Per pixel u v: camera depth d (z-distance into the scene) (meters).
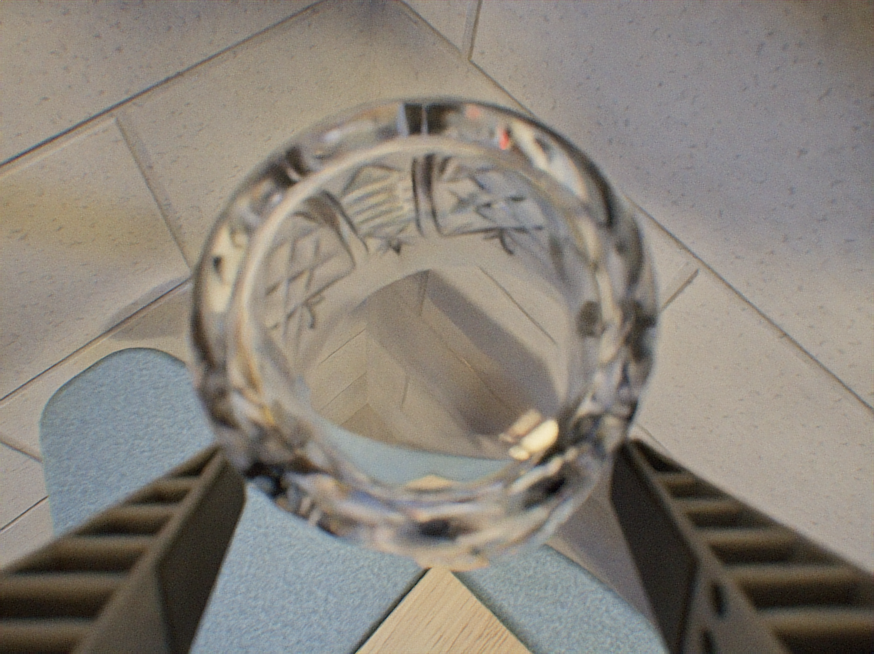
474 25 0.405
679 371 0.463
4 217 0.383
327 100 0.519
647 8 0.308
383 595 0.415
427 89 0.486
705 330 0.416
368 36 0.498
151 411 0.448
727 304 0.387
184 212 0.495
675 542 0.090
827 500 0.427
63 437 0.435
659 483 0.102
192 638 0.093
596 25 0.336
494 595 0.423
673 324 0.436
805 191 0.304
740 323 0.388
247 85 0.445
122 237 0.467
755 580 0.080
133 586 0.077
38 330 0.475
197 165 0.467
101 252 0.463
